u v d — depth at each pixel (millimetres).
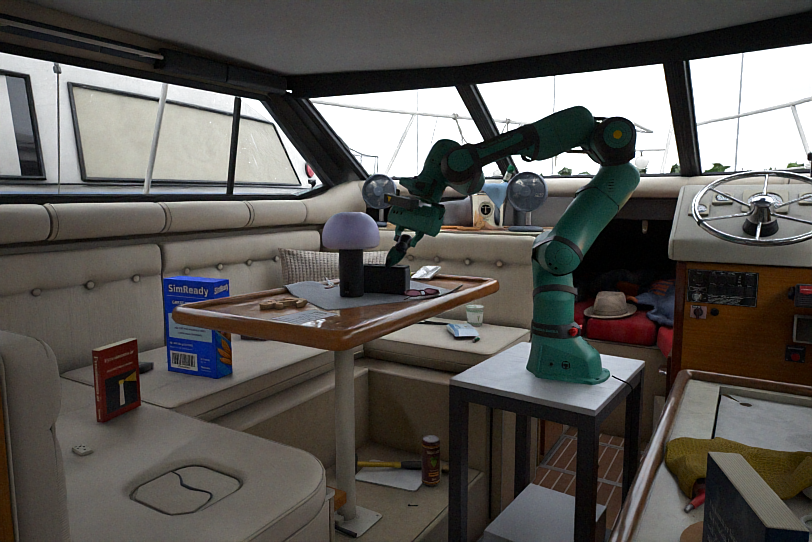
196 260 2380
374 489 2007
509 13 1792
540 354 1552
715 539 551
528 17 1828
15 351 728
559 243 1455
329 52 2282
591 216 1498
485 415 2100
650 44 2072
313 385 2142
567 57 2230
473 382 1504
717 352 1932
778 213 1894
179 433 1402
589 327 2986
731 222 1935
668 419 1119
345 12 1807
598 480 2525
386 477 2082
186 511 1086
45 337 1878
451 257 2707
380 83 2569
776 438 1114
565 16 1814
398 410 2301
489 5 1723
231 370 1874
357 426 2312
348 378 1746
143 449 1313
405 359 2408
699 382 1396
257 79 2517
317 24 1932
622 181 1487
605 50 2153
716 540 548
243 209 2565
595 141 1472
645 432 2902
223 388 1762
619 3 1691
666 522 803
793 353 1811
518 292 2540
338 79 2615
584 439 1332
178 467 1263
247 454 1292
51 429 767
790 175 1889
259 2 1732
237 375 1861
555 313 1540
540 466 2656
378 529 1768
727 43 1917
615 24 1887
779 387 1325
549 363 1542
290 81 2679
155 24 1966
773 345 1845
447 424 2188
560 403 1358
